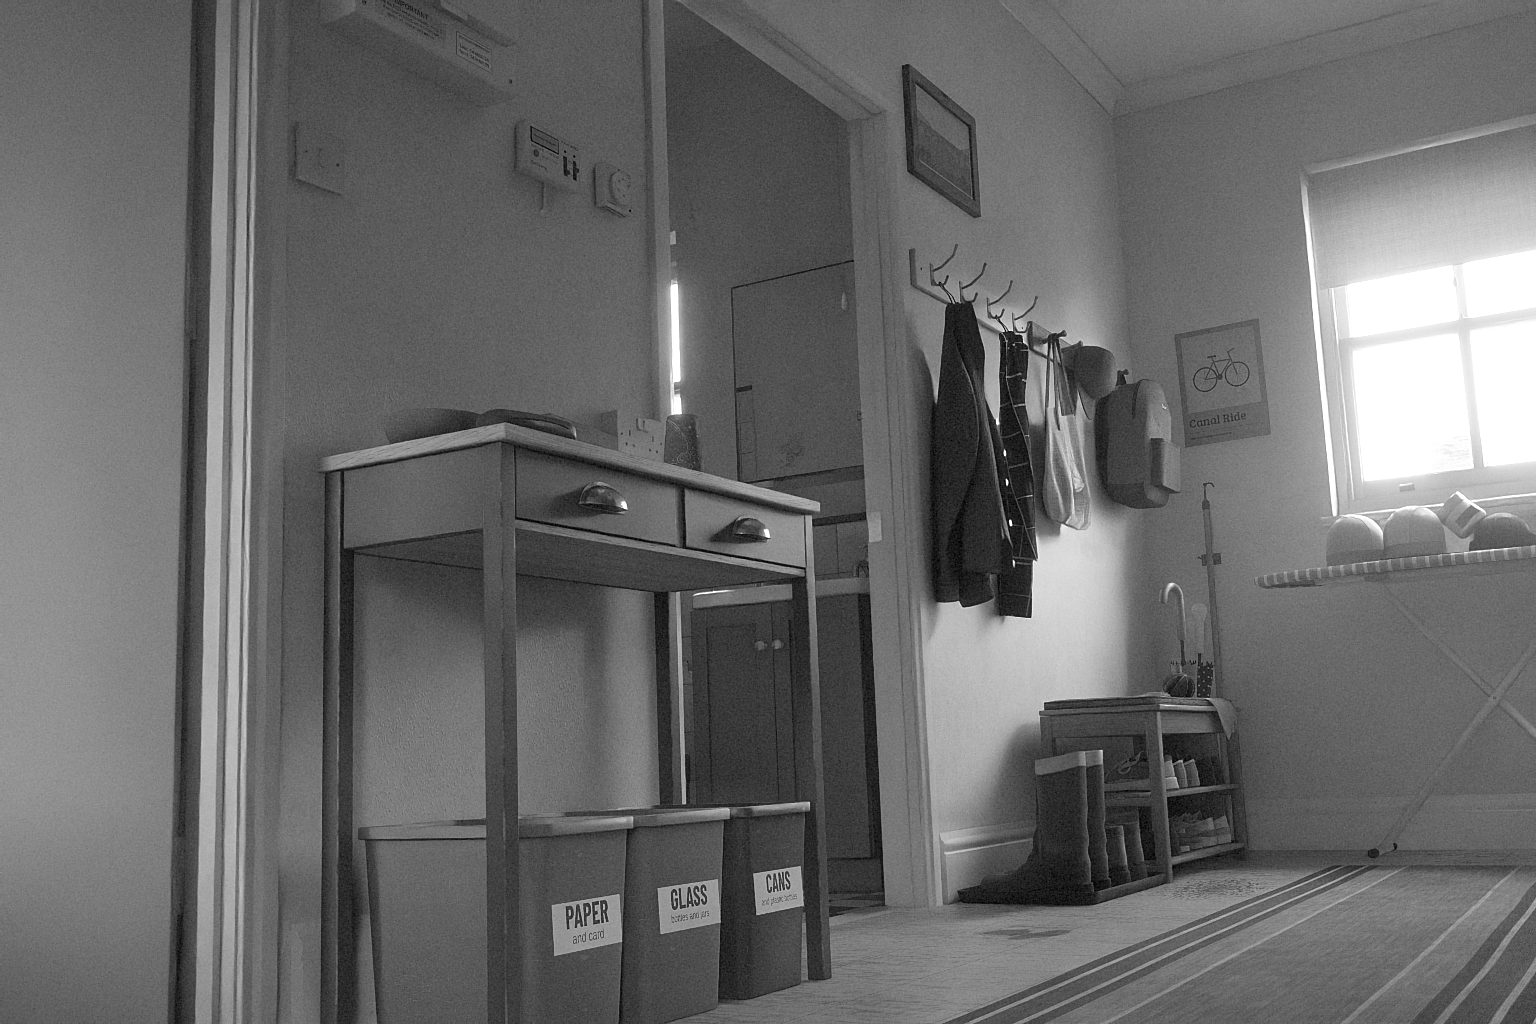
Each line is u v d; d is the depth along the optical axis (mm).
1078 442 4697
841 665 4153
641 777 2719
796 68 3647
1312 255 5361
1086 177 5361
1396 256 5164
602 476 2128
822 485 4738
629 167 2909
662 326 2913
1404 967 2358
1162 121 5612
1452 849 4807
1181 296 5498
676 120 5207
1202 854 4302
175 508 2036
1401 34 5192
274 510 2053
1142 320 5563
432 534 2001
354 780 2141
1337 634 5083
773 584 4697
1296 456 5221
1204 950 2643
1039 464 4629
